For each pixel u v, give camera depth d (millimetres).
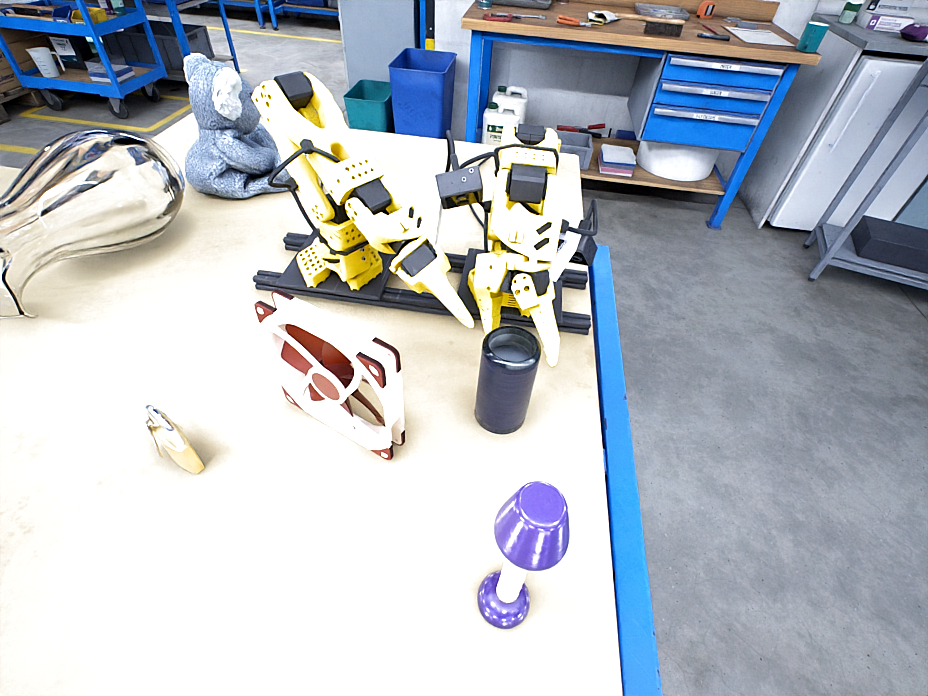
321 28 5120
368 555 394
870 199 1936
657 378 1737
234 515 411
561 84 2736
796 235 2544
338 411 491
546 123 2900
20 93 3022
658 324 1954
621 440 668
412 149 972
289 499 424
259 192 792
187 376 516
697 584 1227
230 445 459
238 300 610
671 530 1327
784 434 1589
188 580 372
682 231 2503
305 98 472
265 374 525
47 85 2954
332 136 467
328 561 388
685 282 2176
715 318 2004
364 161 470
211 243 695
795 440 1574
